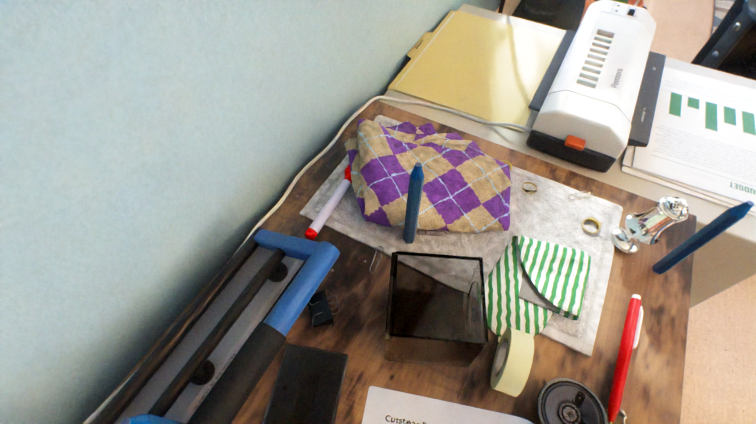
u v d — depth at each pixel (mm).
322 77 460
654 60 605
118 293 317
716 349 1104
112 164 266
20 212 226
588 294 385
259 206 453
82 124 238
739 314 1167
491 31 706
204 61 300
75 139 237
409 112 545
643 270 406
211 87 316
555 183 469
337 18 437
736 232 461
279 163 454
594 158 494
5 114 201
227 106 341
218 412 248
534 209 445
